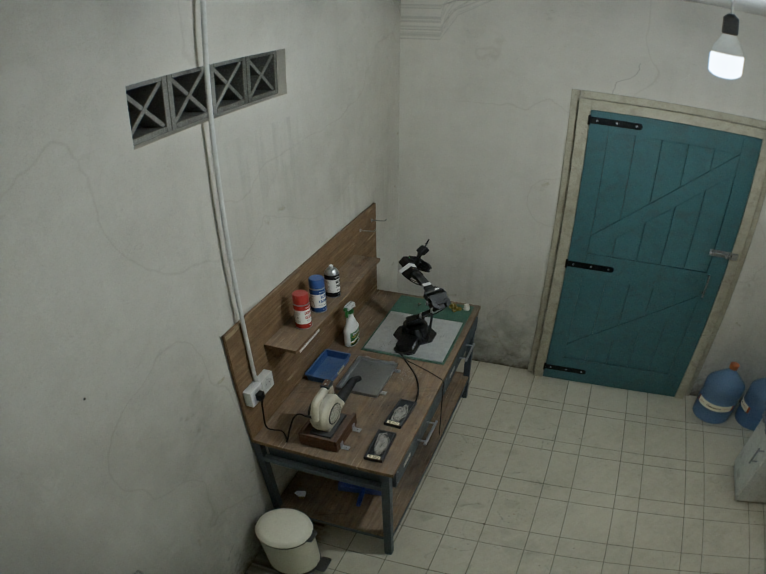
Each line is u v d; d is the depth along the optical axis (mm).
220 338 2074
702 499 2989
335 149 2631
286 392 2663
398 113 3294
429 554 2738
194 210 1762
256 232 2159
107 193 1375
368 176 3096
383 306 3415
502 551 2750
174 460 1900
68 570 1366
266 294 2341
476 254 3726
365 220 3151
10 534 1150
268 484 2630
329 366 2897
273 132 2088
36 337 1232
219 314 2037
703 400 3550
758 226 3019
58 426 1337
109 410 1540
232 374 2183
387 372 2863
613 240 3327
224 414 2195
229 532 2368
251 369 2279
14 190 1076
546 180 3291
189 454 1990
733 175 2856
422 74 3118
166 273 1699
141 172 1480
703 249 3171
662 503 2991
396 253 3867
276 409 2594
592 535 2820
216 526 2248
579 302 3646
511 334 4016
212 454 2149
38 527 1257
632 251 3329
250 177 2024
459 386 3661
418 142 3384
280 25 1899
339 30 2333
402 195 3630
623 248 3336
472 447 3460
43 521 1278
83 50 1127
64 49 1070
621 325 3640
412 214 3691
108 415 1537
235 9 1624
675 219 3125
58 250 1255
